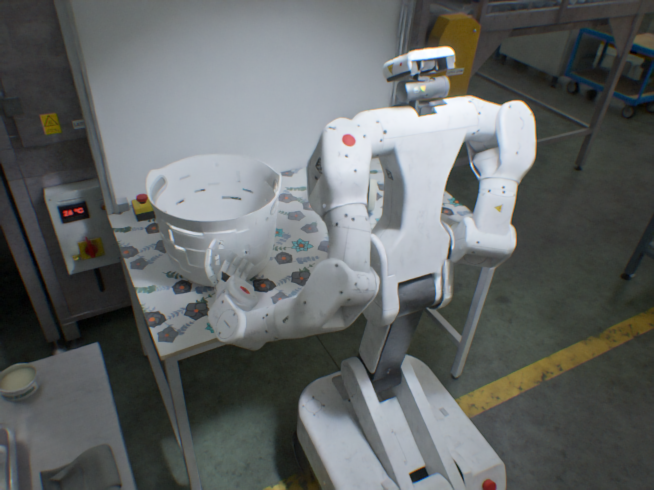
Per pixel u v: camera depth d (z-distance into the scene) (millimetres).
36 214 1958
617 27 3280
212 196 1736
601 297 2828
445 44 2516
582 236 3276
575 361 2458
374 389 1658
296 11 1819
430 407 1765
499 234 1261
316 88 2030
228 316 1144
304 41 1896
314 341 2479
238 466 1968
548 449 2087
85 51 1579
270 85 1930
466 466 1578
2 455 1046
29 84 1655
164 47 1679
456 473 1568
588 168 4001
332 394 1787
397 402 1753
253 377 2297
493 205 1235
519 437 2124
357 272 1006
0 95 1652
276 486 1913
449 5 2867
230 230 1416
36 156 1837
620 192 3735
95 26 1554
